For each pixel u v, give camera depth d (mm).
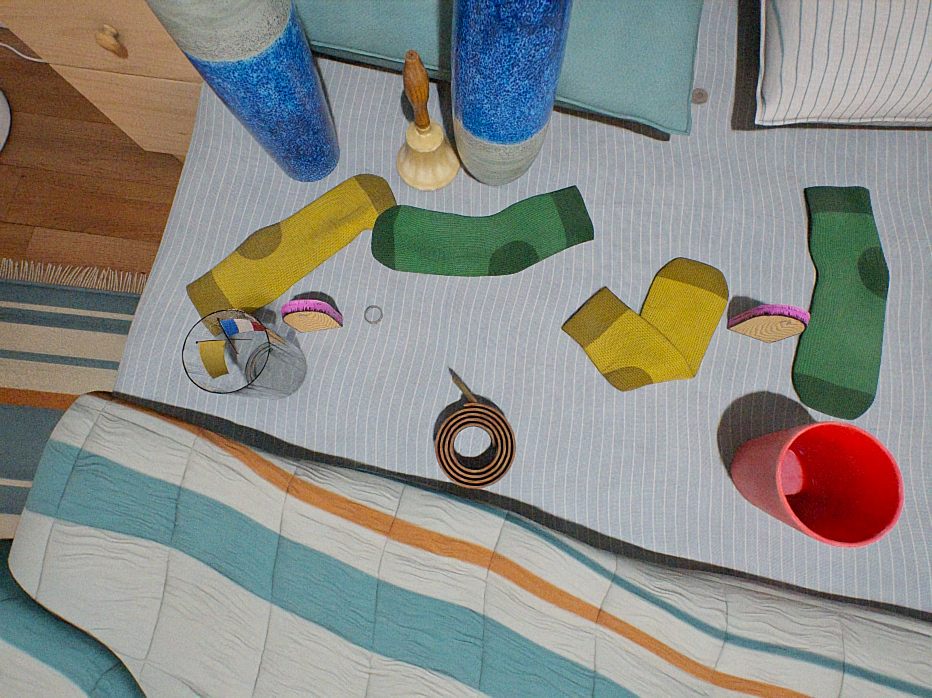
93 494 446
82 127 1219
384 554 433
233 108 426
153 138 1041
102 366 1077
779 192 550
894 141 563
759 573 463
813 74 494
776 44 518
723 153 562
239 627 430
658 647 415
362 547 433
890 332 514
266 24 356
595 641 424
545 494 480
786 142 564
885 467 398
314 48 555
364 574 436
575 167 560
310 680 421
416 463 488
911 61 478
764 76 523
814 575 463
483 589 432
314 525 431
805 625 417
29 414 1056
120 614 433
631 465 486
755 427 493
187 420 499
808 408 497
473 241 533
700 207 547
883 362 507
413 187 554
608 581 410
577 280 530
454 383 506
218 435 451
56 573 429
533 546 428
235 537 445
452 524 440
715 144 565
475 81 383
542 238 531
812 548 468
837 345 504
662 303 515
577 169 559
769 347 511
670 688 411
